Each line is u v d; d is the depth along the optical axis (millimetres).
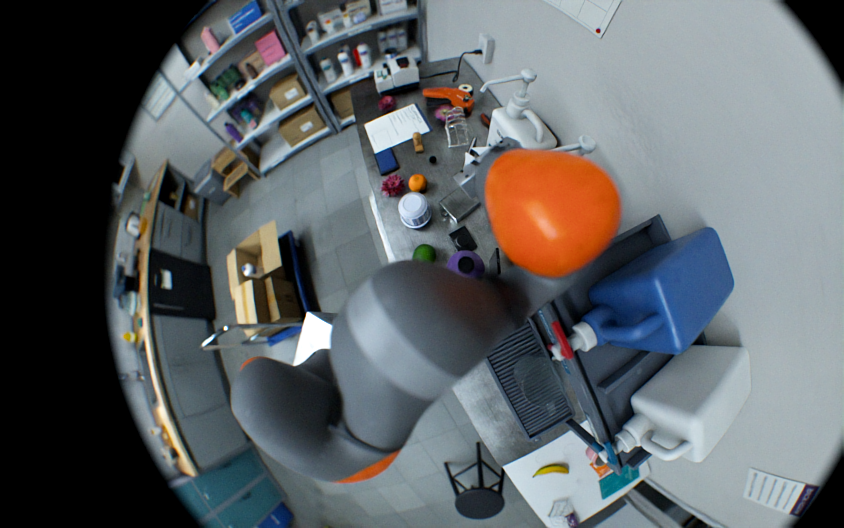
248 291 853
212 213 1296
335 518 986
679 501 549
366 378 157
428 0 844
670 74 261
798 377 162
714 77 188
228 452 609
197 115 448
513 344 686
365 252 1536
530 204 180
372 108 780
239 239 1345
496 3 495
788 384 185
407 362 162
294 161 1565
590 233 174
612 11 254
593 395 393
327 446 161
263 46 539
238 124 1006
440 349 169
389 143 751
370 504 1119
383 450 184
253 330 923
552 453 777
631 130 425
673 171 379
